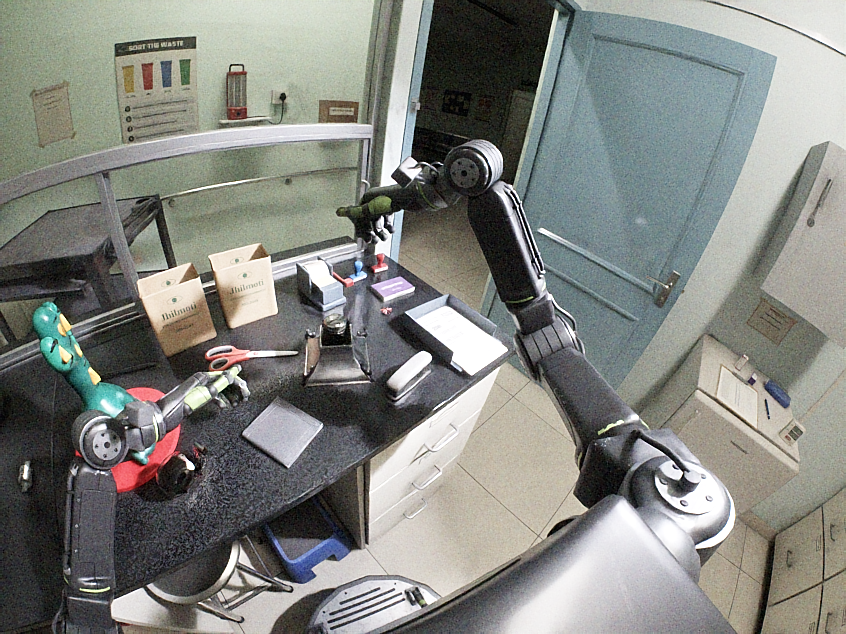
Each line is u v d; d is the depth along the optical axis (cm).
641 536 12.3
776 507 102.0
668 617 8.6
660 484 18.1
